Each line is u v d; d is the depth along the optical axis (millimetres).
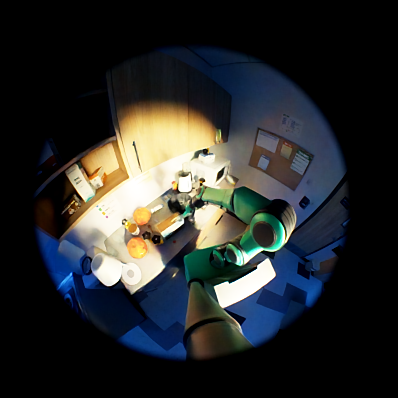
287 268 915
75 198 240
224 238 1621
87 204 284
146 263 572
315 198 519
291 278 731
